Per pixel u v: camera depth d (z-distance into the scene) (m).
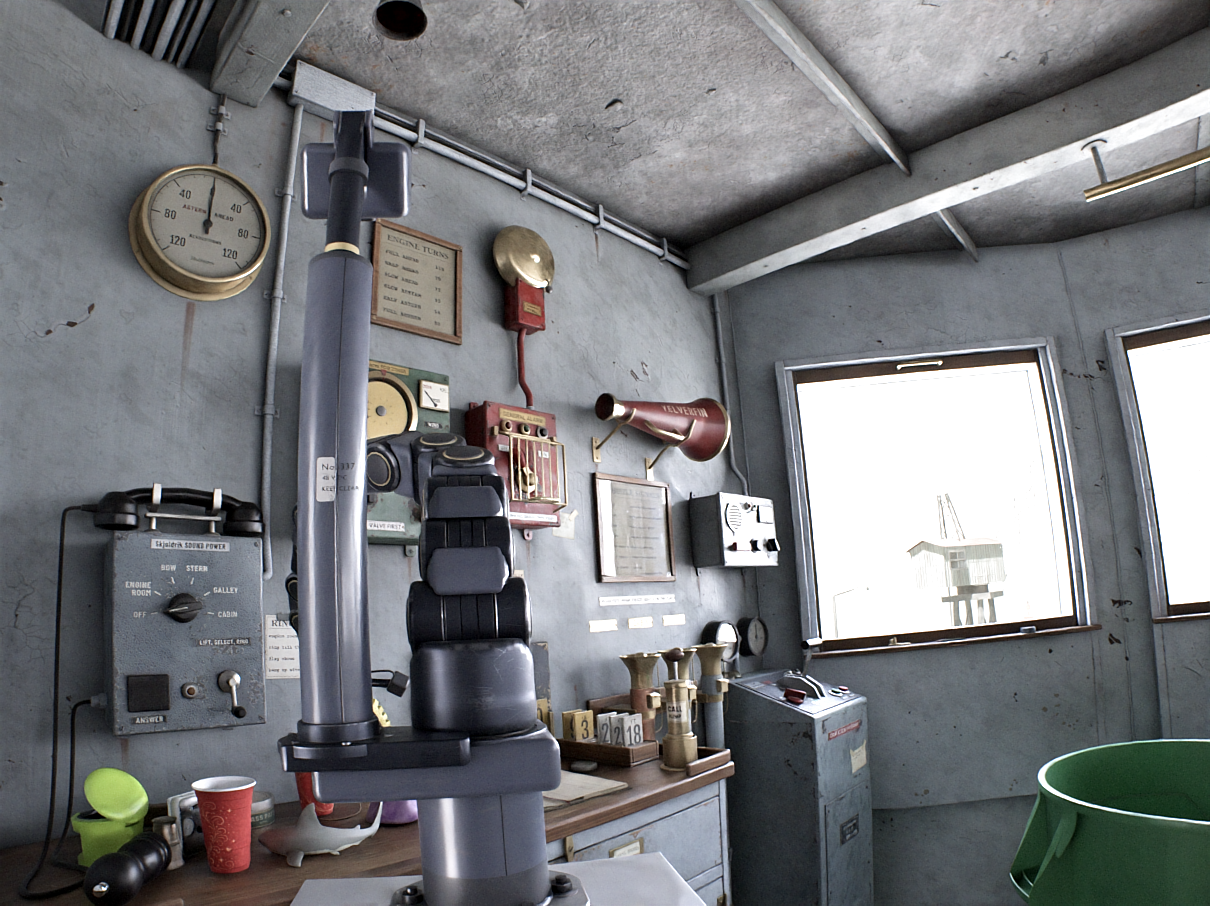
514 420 1.497
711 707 1.786
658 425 1.786
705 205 1.985
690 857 1.196
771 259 2.038
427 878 0.487
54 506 0.901
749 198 1.952
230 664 0.963
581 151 1.699
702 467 2.131
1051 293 2.156
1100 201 1.897
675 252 2.202
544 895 0.500
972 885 1.957
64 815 0.842
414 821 0.989
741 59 1.380
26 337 0.895
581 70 1.401
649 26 1.278
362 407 0.510
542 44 1.313
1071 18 1.215
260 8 0.981
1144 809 1.350
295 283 1.251
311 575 0.470
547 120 1.566
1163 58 1.284
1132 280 2.016
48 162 0.937
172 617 0.906
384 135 1.443
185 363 1.080
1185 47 1.258
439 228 1.526
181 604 0.899
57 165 0.946
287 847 0.803
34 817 0.816
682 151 1.719
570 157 1.722
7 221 0.889
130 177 1.030
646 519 1.894
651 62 1.386
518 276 1.603
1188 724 1.761
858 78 1.431
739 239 2.096
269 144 1.234
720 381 2.284
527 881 0.485
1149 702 1.889
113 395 0.985
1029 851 1.227
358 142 0.542
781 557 2.255
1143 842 0.962
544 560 1.614
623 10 1.231
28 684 0.840
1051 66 1.350
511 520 1.452
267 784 1.074
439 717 0.492
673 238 2.175
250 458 1.148
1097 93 1.374
